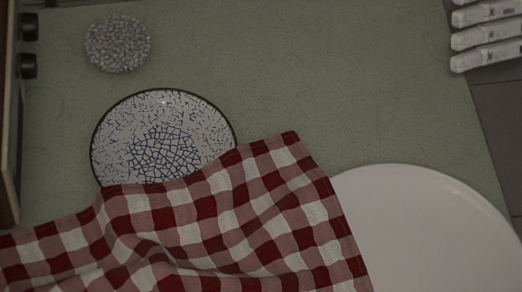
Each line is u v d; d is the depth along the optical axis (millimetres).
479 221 1057
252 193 1058
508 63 2100
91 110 1096
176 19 1164
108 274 942
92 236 1019
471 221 1058
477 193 1061
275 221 1021
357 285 1014
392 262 1034
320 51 1161
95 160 1042
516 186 1960
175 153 1070
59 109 1093
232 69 1138
